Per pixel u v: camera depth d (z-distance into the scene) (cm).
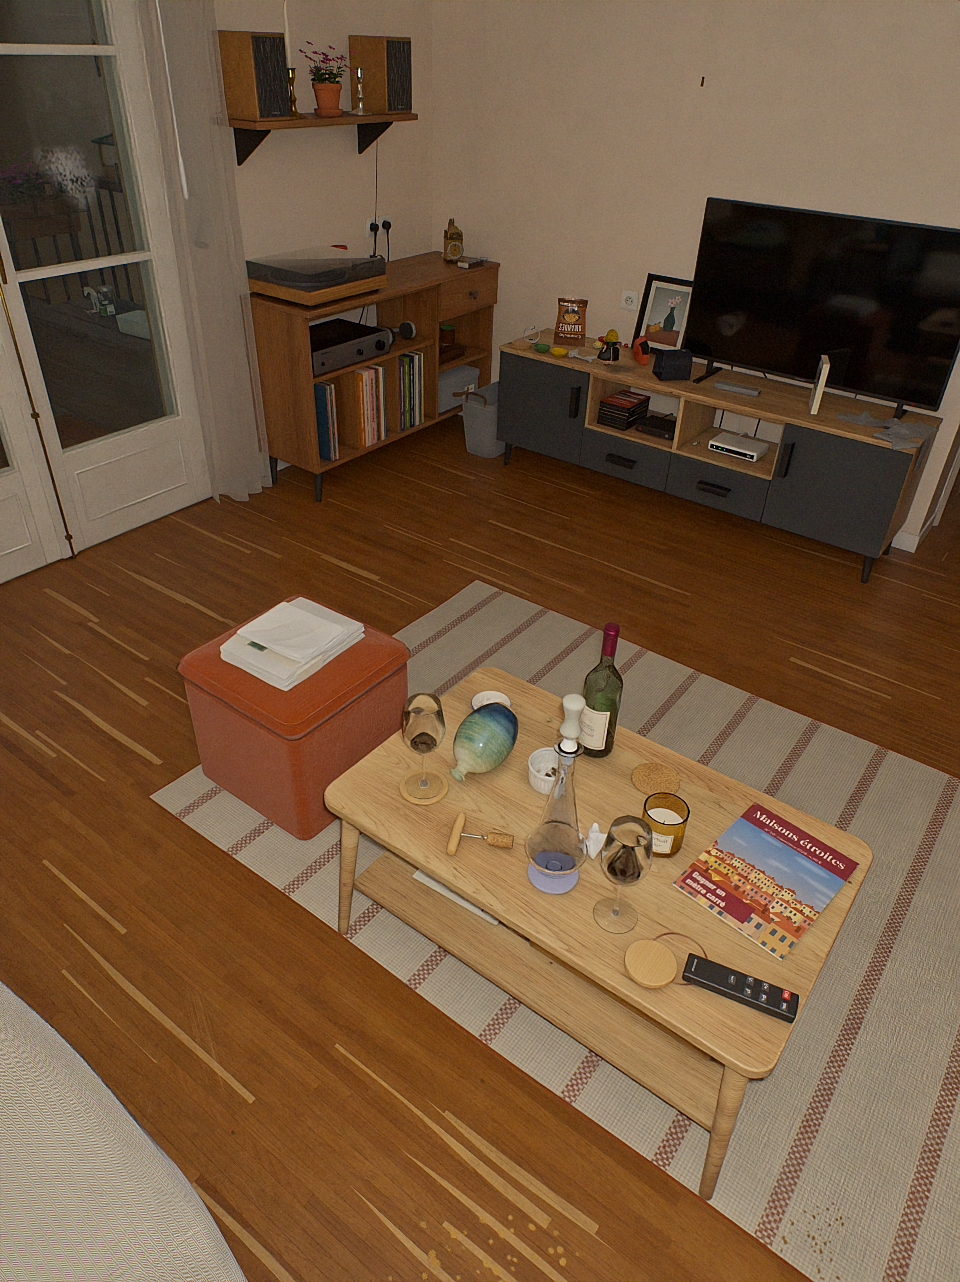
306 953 183.6
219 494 363.0
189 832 210.2
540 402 364.3
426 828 157.4
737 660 276.2
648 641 283.5
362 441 366.0
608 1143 153.8
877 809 223.2
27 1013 125.6
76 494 309.7
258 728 193.3
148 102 278.9
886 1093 162.3
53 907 191.2
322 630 203.5
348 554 324.6
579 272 372.9
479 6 347.3
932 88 272.2
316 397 343.3
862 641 287.4
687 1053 150.8
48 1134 108.5
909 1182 149.6
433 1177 148.4
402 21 350.0
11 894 193.6
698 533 347.4
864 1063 167.0
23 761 228.5
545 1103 159.3
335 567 316.4
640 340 349.0
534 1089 161.3
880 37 274.3
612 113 334.7
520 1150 152.4
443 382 397.9
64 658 266.1
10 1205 102.6
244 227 326.1
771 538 345.8
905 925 193.7
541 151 358.8
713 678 267.5
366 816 159.4
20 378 277.2
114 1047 165.4
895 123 282.0
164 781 224.1
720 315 323.8
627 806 163.5
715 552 334.8
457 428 432.5
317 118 309.2
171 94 266.7
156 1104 156.9
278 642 198.7
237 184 317.0
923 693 265.0
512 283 395.4
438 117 380.3
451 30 358.9
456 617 290.8
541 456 406.7
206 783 223.3
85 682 256.7
